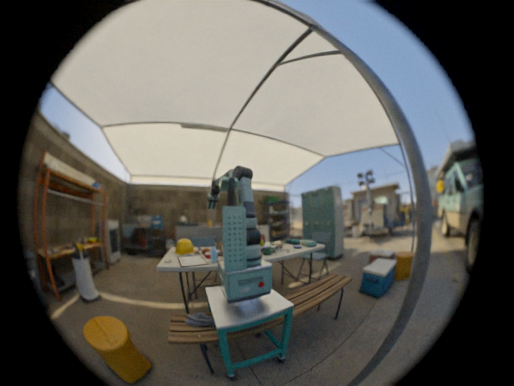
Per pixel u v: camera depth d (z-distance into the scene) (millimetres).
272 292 724
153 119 1725
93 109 759
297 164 3902
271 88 1250
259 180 4839
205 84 1148
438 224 1816
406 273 839
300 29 390
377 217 3793
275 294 696
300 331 809
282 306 560
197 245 1925
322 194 3086
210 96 1400
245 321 453
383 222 3564
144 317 766
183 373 289
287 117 1844
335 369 257
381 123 1218
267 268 640
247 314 508
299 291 961
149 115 1551
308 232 3467
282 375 343
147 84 855
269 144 2958
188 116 1841
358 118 1345
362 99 957
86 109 644
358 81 733
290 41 547
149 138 2120
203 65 835
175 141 2421
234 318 474
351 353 339
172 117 1791
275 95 1378
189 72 893
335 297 1239
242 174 746
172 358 402
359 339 440
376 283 952
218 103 1574
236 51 706
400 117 175
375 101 884
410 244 1847
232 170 831
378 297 846
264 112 1803
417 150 152
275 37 528
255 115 1908
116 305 709
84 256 632
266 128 2335
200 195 4215
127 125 1626
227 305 584
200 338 435
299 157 3537
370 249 2731
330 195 2855
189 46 554
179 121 1996
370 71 200
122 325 315
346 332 598
